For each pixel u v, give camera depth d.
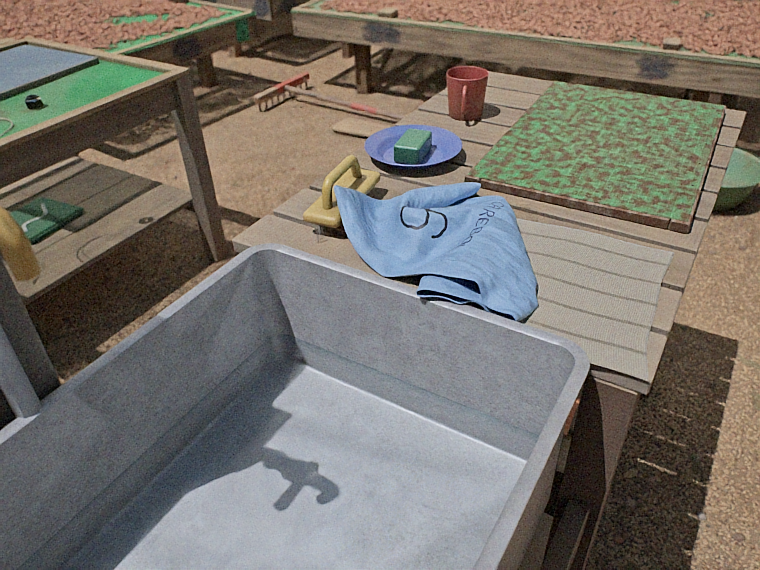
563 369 0.739
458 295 0.784
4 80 1.900
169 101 1.952
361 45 3.517
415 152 1.122
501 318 0.767
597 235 0.944
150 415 0.808
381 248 0.922
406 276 0.876
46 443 0.680
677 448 1.608
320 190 1.095
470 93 1.266
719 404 1.724
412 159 1.132
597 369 0.736
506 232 0.870
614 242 0.928
